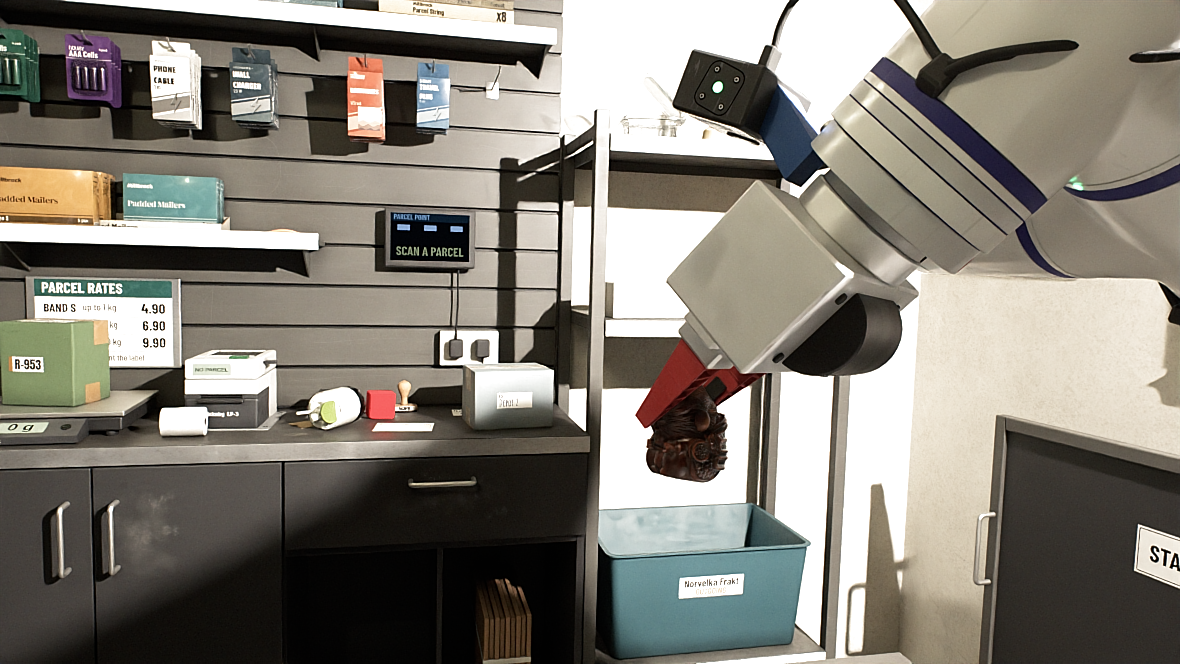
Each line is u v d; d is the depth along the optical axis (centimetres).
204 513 154.3
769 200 35.6
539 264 204.9
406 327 199.9
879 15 222.7
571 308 210.0
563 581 187.9
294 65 187.6
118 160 181.0
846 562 235.6
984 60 31.3
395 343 198.4
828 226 37.0
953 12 33.1
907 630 237.6
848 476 233.2
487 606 183.4
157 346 185.6
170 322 185.8
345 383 196.5
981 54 31.3
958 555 216.0
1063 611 165.3
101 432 161.8
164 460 152.1
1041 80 31.1
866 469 234.4
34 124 176.6
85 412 156.3
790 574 191.0
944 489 221.8
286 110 188.0
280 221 189.9
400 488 162.5
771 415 221.5
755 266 35.9
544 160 202.8
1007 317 199.1
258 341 191.1
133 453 150.7
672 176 213.2
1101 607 157.0
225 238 171.9
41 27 175.3
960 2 33.0
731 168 215.1
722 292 36.9
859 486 234.3
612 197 209.9
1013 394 197.0
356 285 196.2
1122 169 33.9
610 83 207.2
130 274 183.6
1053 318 185.0
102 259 182.0
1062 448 165.5
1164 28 29.7
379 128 179.0
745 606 189.6
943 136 32.7
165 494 152.4
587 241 209.5
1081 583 161.2
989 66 31.7
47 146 178.6
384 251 192.0
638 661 184.2
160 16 173.8
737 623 189.9
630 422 216.5
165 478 152.2
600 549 189.6
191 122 172.8
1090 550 159.3
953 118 32.5
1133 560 150.6
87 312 181.7
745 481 225.8
